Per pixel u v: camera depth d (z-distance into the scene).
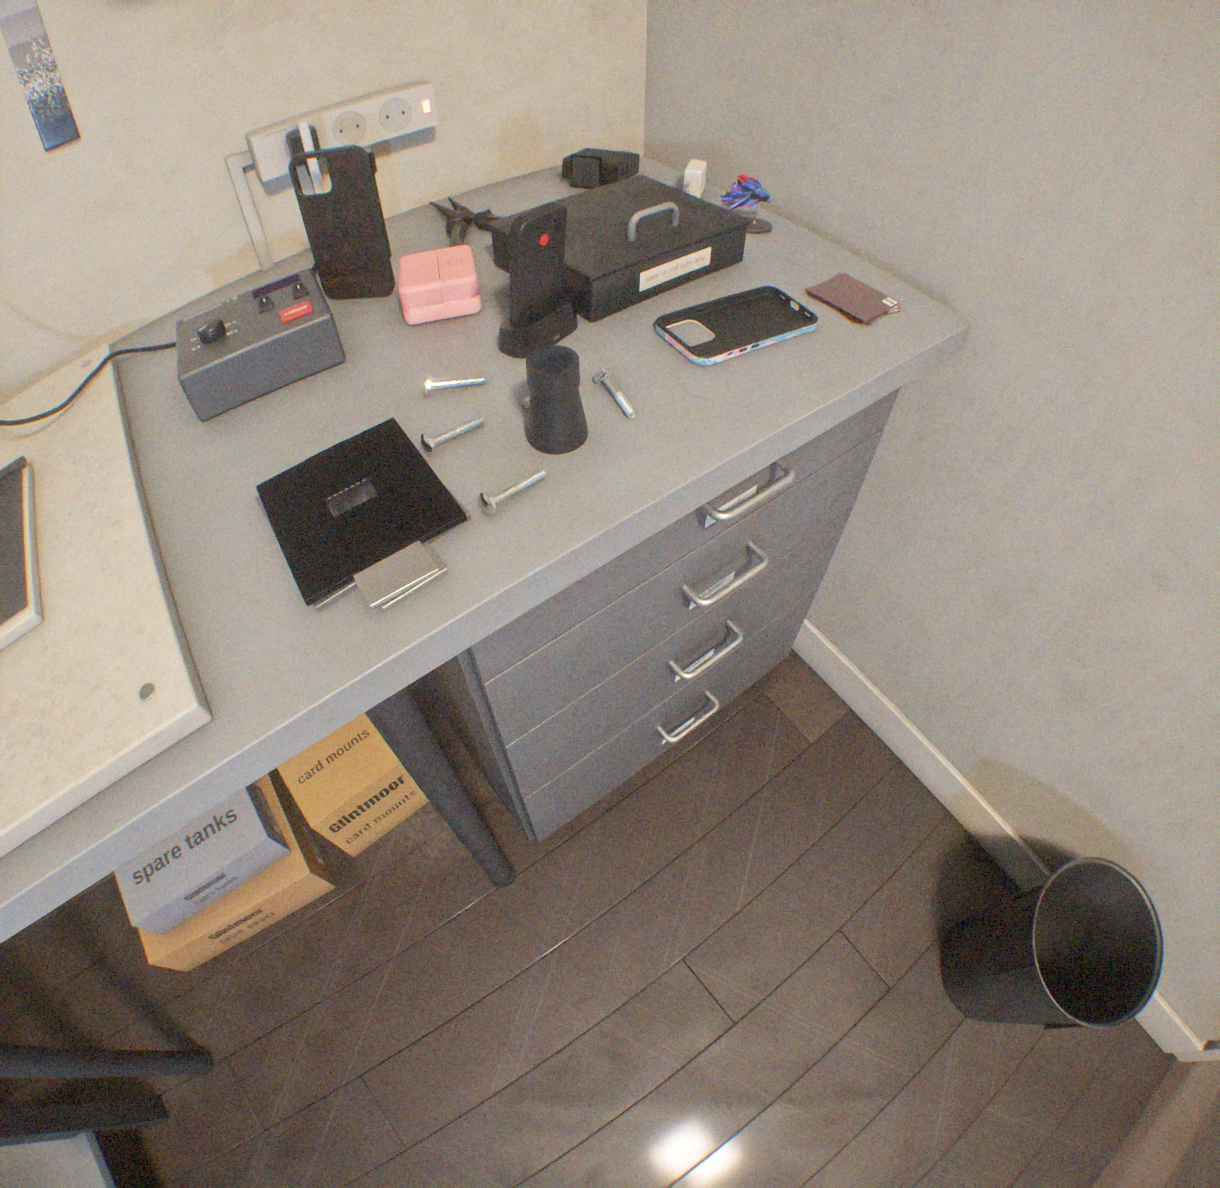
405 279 0.567
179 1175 0.737
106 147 0.484
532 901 1.038
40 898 0.306
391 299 0.624
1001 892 1.001
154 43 0.441
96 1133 0.641
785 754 1.178
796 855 1.070
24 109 0.402
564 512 0.448
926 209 0.605
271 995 0.931
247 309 0.533
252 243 0.666
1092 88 0.385
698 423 0.499
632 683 0.792
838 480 0.772
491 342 0.568
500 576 0.419
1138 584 0.604
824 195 0.705
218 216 0.619
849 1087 0.841
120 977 0.921
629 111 0.840
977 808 1.018
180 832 0.887
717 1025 0.915
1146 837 0.719
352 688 0.381
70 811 0.323
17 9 0.334
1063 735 0.798
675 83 0.774
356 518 0.434
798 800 1.127
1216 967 0.656
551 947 0.994
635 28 0.736
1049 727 0.817
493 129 0.749
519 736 0.692
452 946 0.994
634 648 0.722
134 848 0.340
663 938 1.000
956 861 1.042
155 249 0.595
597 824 1.114
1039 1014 0.680
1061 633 0.734
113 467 0.466
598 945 0.996
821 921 1.002
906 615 0.987
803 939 0.987
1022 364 0.612
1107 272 0.475
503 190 0.789
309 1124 0.813
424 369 0.548
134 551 0.412
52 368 0.597
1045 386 0.601
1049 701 0.799
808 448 0.655
